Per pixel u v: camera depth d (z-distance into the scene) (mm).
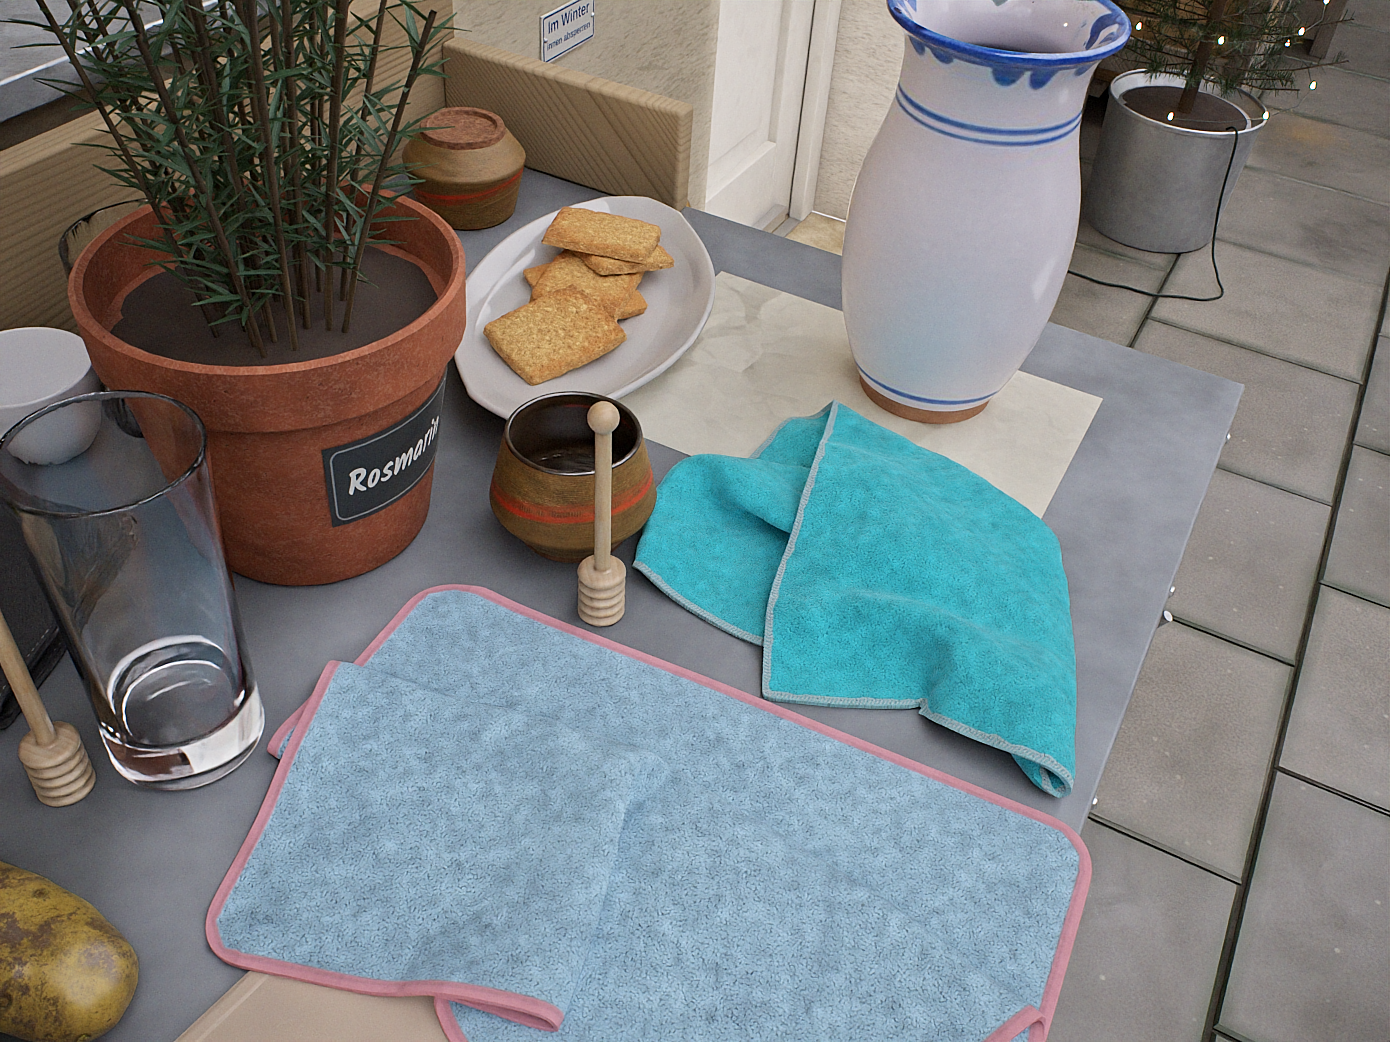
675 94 1423
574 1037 406
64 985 382
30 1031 382
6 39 693
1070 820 487
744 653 540
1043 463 653
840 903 439
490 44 1082
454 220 783
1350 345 2398
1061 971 438
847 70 2442
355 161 494
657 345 684
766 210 2508
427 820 460
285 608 542
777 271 779
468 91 844
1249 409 2218
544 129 832
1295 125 3160
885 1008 418
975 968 426
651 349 681
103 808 462
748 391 682
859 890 443
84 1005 382
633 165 814
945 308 600
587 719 505
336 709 490
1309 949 1427
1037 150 563
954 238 579
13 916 392
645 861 449
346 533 532
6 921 390
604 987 419
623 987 420
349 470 504
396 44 795
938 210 576
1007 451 658
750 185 2387
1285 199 2845
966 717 504
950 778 495
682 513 592
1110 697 535
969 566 555
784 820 475
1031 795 494
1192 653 1762
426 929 430
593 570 534
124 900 435
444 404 656
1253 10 2702
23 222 604
